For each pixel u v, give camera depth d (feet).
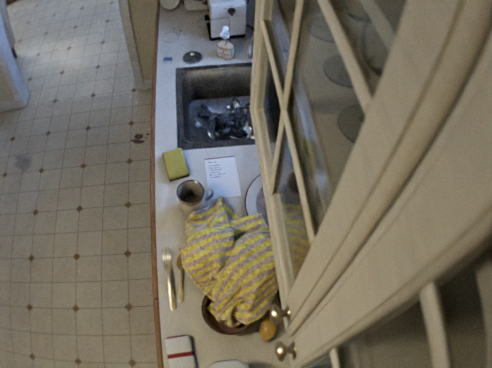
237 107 5.610
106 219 7.489
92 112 8.844
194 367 3.446
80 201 7.663
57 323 6.367
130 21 7.472
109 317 6.519
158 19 6.037
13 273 6.772
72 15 10.901
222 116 5.732
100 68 9.602
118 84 9.307
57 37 10.338
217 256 3.701
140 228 7.425
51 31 10.514
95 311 6.554
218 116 5.612
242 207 4.375
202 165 4.634
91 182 7.895
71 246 7.162
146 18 7.543
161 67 5.449
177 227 4.228
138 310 6.622
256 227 4.152
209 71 5.465
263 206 4.366
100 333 6.354
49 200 7.641
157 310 3.760
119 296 6.730
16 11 11.407
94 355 6.134
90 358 6.097
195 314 3.760
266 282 3.552
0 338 6.000
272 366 3.518
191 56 5.527
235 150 4.755
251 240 3.641
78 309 6.545
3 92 8.376
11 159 8.126
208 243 3.782
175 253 4.078
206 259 3.749
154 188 4.461
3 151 8.235
